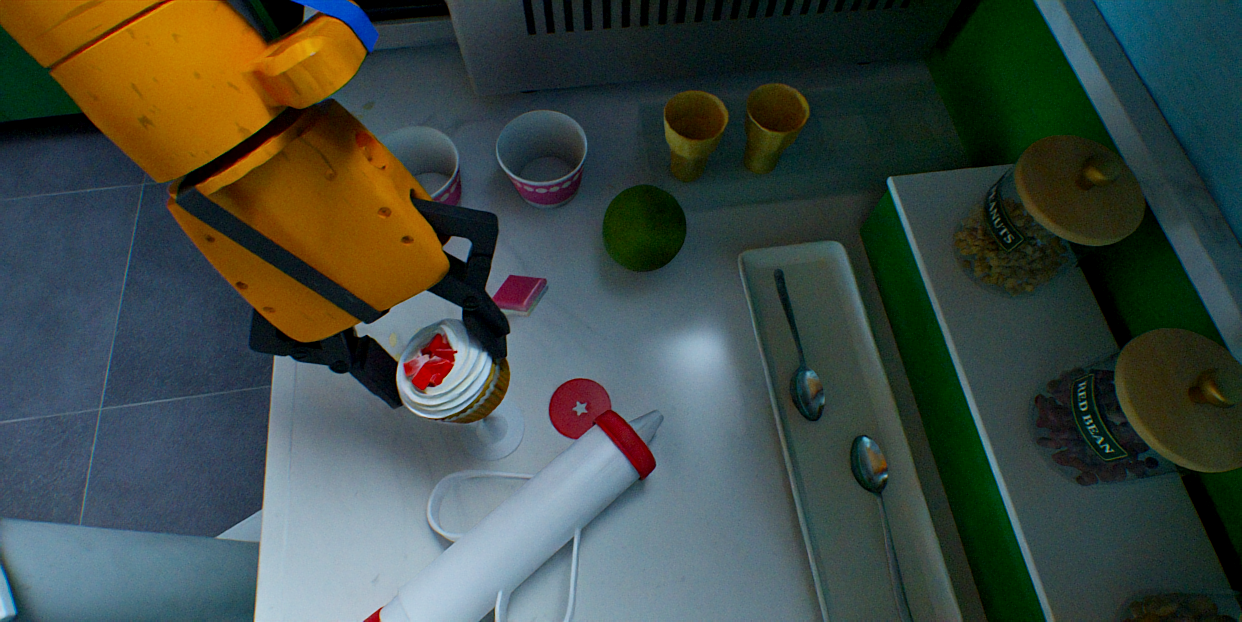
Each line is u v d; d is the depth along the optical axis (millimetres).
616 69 565
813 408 493
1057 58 486
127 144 240
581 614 433
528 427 483
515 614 431
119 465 1283
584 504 417
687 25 531
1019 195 385
